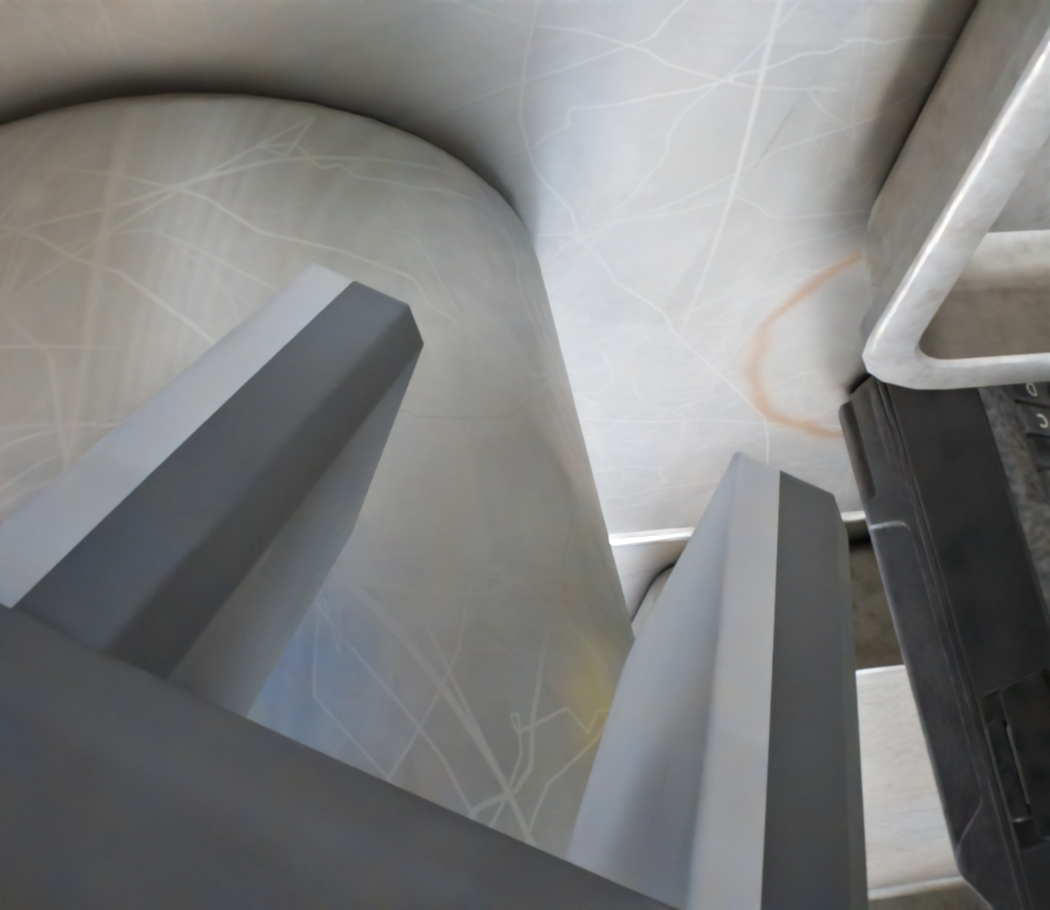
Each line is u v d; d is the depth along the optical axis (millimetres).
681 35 179
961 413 244
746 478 97
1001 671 231
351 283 100
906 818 624
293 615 96
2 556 59
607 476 288
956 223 181
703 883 58
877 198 213
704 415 271
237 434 76
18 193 165
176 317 156
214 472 72
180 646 62
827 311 244
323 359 88
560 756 149
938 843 695
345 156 175
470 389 168
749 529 90
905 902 800
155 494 68
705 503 307
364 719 138
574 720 154
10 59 165
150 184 164
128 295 157
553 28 175
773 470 100
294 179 169
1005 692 228
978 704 234
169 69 171
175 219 162
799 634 81
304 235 165
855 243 227
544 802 144
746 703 72
